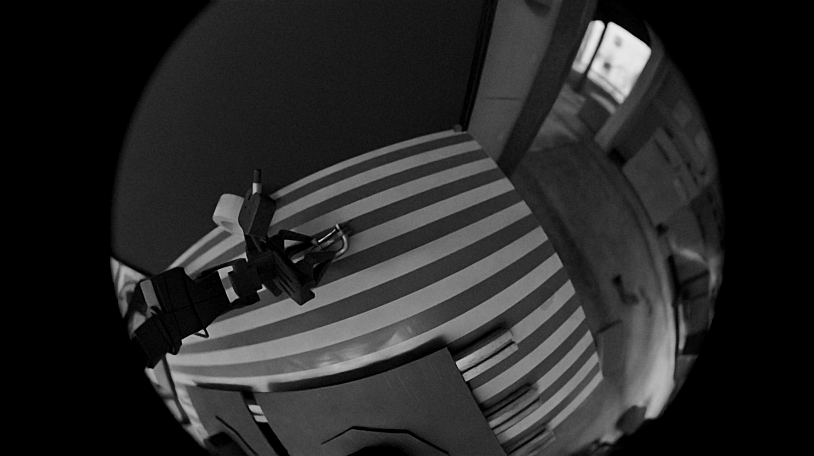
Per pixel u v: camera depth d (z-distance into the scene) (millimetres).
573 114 2196
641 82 616
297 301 201
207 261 294
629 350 722
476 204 378
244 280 151
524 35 345
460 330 279
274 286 263
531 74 521
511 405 191
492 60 443
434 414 182
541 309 289
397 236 345
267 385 202
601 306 959
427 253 333
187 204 217
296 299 200
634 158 1348
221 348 211
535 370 239
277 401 162
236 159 249
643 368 548
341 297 295
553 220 1265
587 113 1947
